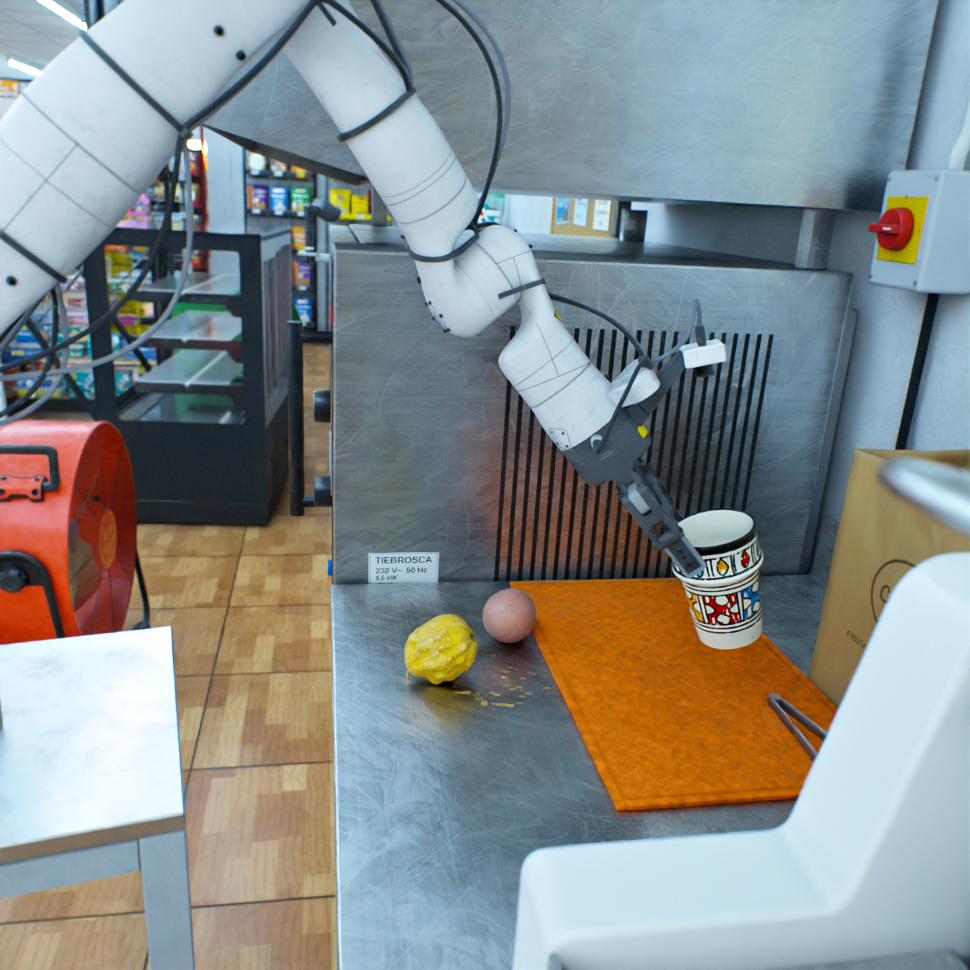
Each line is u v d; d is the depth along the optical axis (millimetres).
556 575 1162
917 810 376
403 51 647
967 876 395
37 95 549
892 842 380
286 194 7761
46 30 7777
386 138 667
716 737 816
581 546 1154
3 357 5420
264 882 1808
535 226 3008
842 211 1227
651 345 1080
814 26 989
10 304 577
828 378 1136
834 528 1157
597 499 1135
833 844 402
